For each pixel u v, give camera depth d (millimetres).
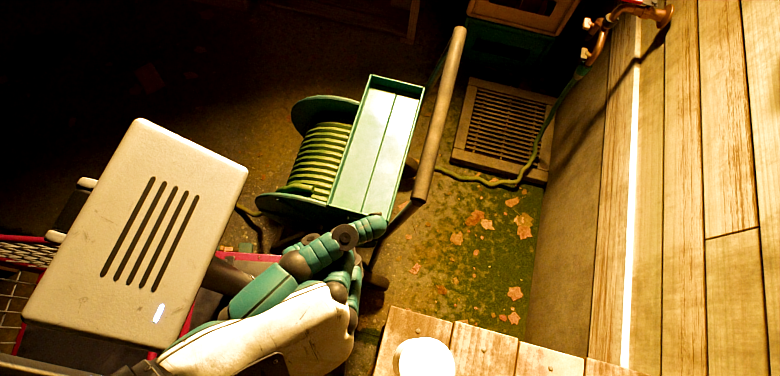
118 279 262
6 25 1906
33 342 948
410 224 1626
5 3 1953
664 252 873
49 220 1579
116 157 272
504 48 1903
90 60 1852
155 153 285
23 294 1477
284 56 1894
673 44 1051
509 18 1626
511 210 1663
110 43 1890
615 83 1288
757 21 782
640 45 1223
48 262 899
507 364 669
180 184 291
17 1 1960
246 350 207
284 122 1772
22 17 1926
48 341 950
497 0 1671
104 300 256
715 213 764
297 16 1986
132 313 264
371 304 1510
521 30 1658
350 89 1845
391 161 983
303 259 235
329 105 1162
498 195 1685
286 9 2000
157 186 283
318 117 1214
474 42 1793
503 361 670
